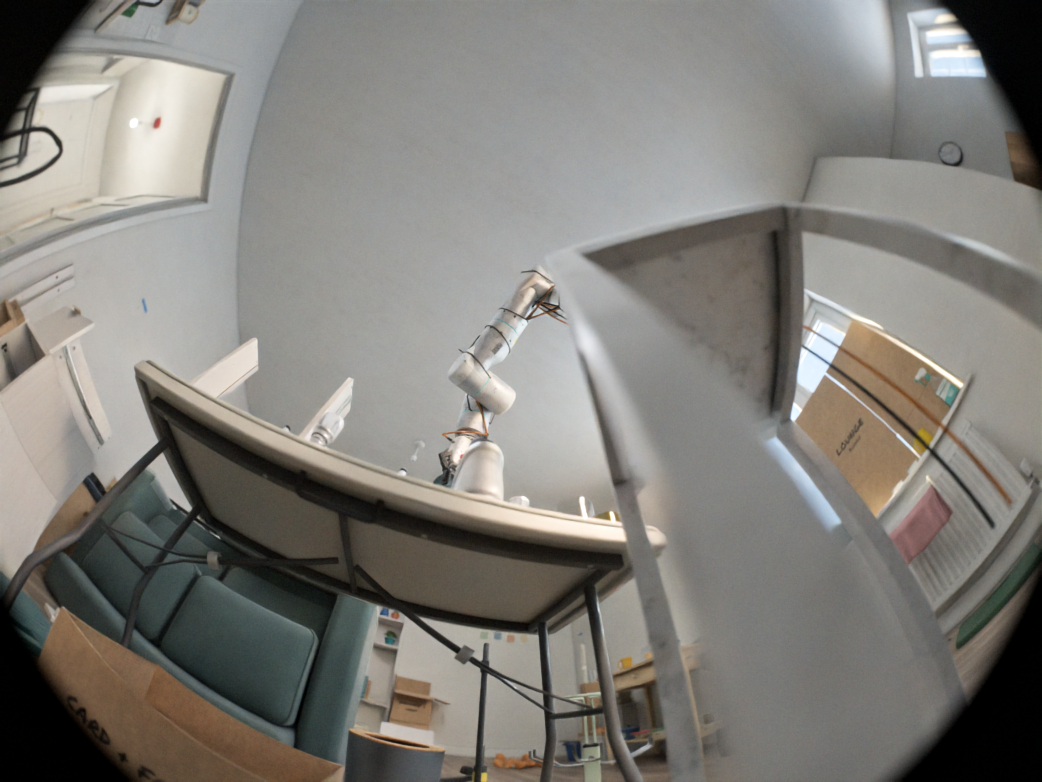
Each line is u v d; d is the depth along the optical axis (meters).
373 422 2.512
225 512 0.564
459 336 2.142
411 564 0.564
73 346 0.263
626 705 1.411
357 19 1.050
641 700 1.473
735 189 1.584
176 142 1.226
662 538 0.063
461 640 2.498
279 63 1.124
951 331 0.467
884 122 0.915
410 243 1.848
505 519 0.462
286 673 0.523
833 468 0.289
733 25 0.948
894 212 0.758
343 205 1.711
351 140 1.508
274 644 0.588
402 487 0.448
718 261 0.324
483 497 0.486
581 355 0.355
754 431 0.055
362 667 0.777
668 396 0.076
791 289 0.304
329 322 2.097
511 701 2.000
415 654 2.208
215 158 1.151
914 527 0.424
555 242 1.840
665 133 1.468
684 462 0.057
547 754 0.346
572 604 0.652
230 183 1.413
